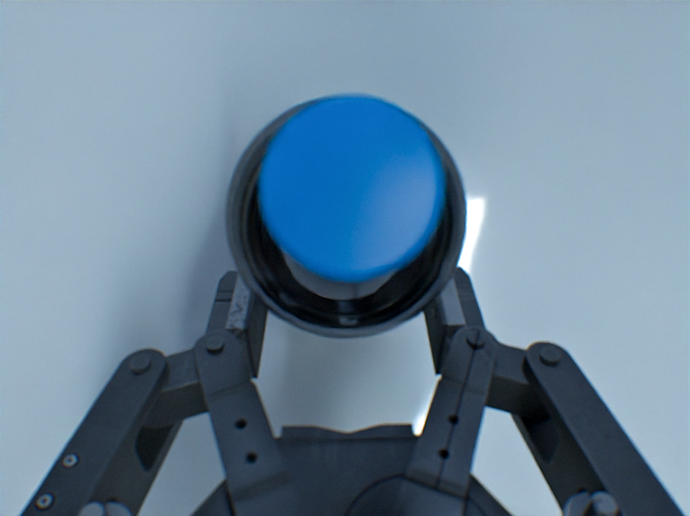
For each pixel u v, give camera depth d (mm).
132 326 247
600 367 251
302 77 250
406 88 251
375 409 249
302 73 250
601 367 251
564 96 253
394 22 252
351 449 116
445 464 107
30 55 248
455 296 156
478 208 251
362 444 117
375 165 72
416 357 249
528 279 251
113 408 124
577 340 251
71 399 245
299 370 248
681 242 253
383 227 72
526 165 252
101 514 105
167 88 249
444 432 113
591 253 252
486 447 249
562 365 134
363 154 72
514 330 251
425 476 105
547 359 133
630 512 104
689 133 254
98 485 110
